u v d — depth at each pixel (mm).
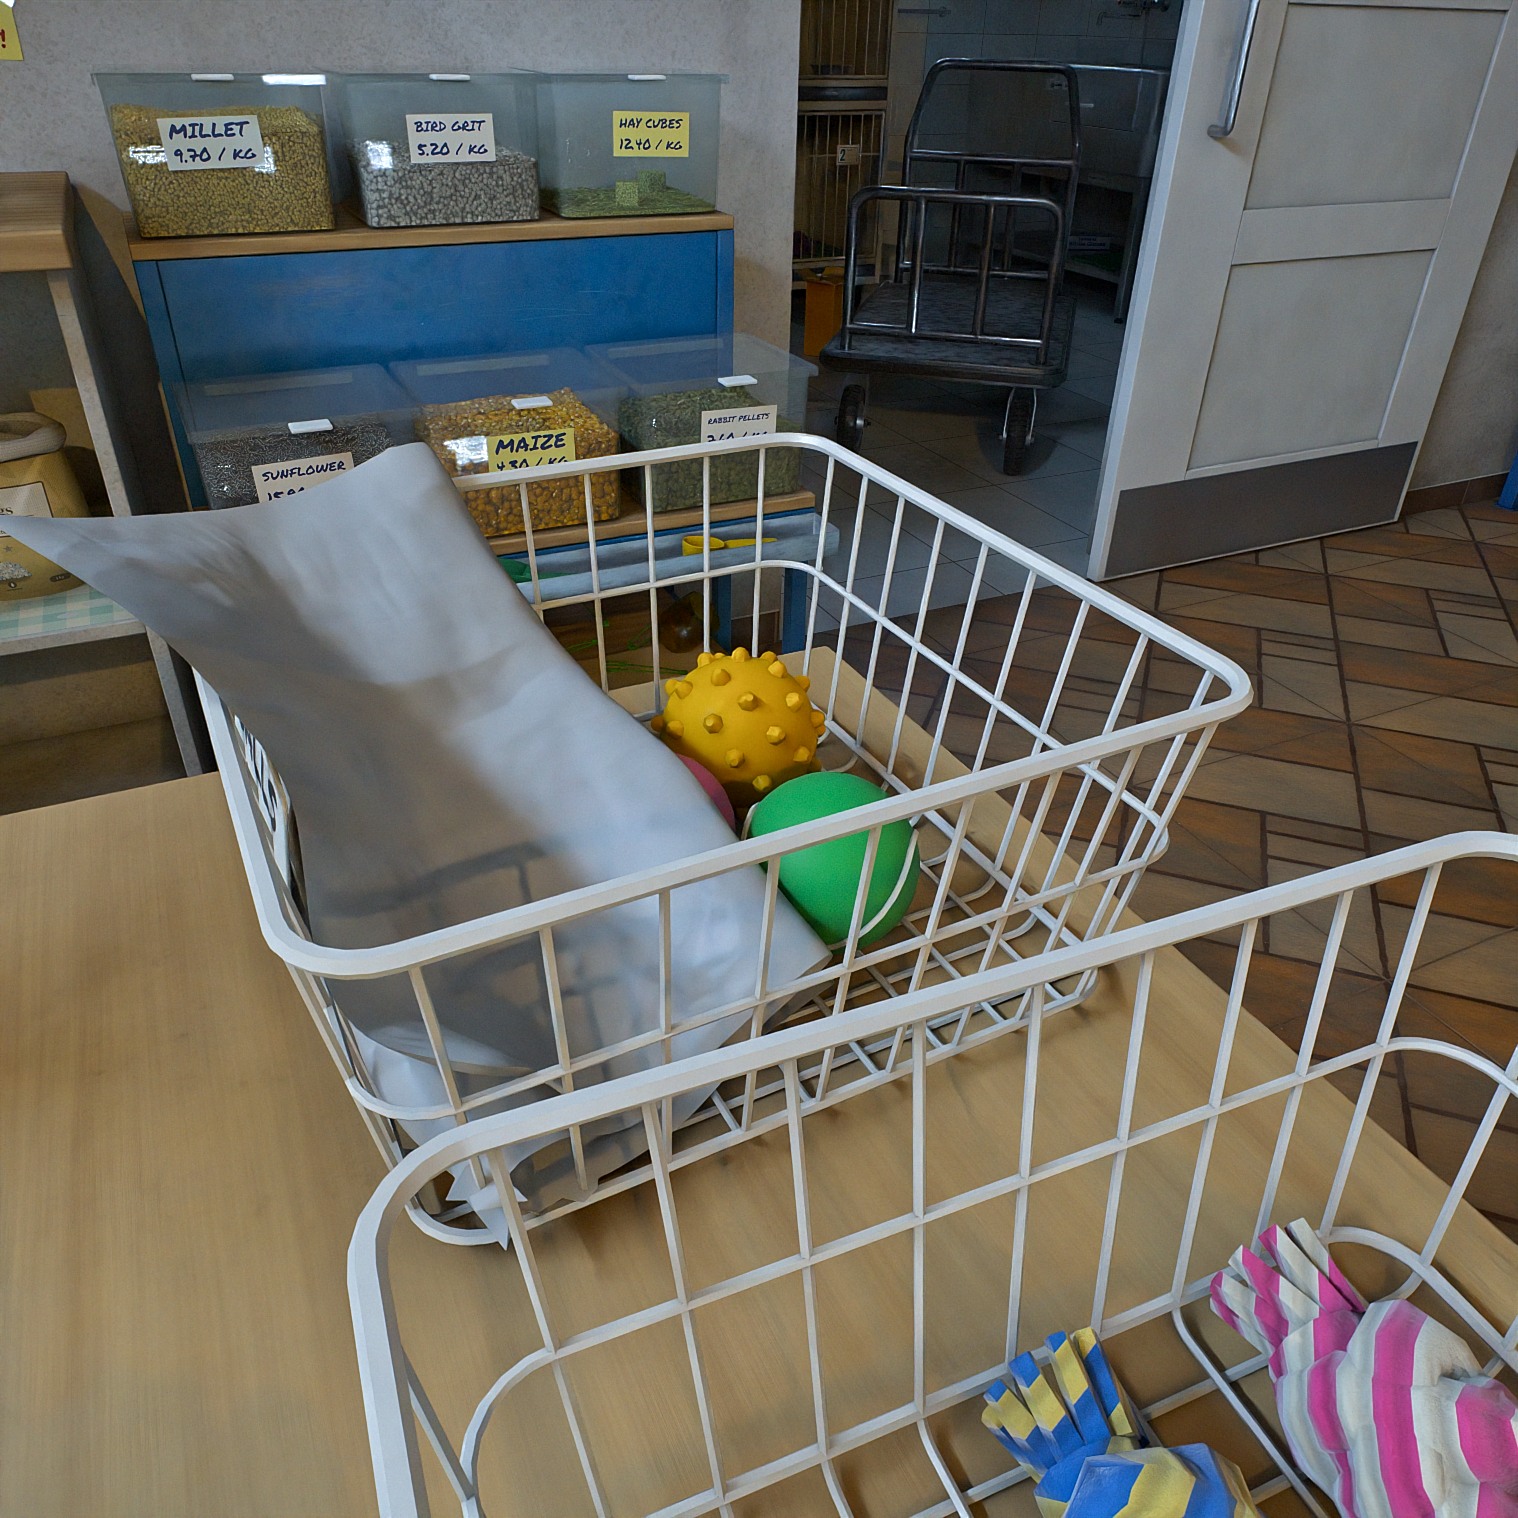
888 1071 368
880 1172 351
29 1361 297
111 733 1845
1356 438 2785
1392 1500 241
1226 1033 272
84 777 1740
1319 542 2893
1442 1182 352
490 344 1581
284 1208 336
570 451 1423
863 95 4613
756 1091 373
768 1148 357
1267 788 1959
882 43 4628
